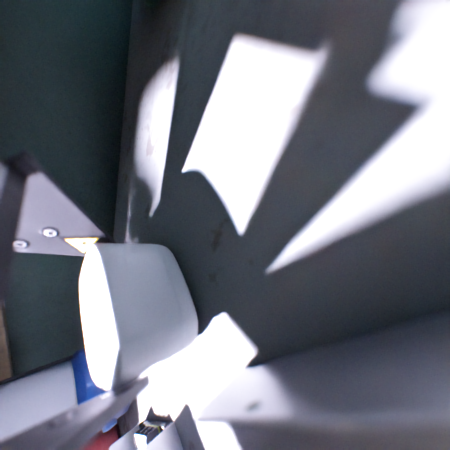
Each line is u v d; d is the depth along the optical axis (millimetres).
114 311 74
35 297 220
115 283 81
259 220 76
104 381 87
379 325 50
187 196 113
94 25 168
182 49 111
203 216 103
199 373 110
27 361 242
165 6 124
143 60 151
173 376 133
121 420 235
